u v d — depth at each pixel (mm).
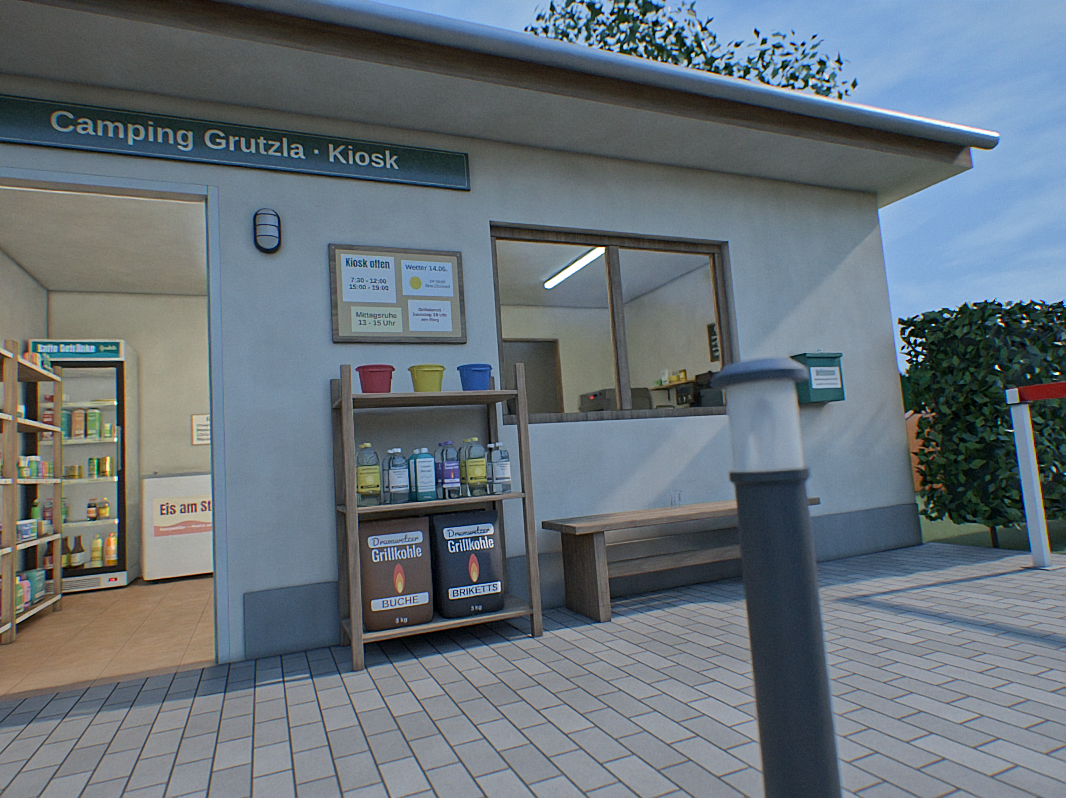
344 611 2840
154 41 2504
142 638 3245
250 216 2938
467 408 3234
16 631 3630
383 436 3055
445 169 3317
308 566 2860
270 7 2481
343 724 1949
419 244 3237
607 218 3695
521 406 2851
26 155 2628
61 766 1792
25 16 2325
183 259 4949
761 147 3765
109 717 2151
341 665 2549
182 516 5116
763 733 981
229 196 2913
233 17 2525
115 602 4336
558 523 3071
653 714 1859
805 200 4333
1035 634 2326
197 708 2178
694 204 3956
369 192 3168
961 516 4110
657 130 3478
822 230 4362
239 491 2788
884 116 3754
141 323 5709
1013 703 1762
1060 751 1487
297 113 3070
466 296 3303
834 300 4328
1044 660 2065
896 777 1425
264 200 2970
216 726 2005
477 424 3245
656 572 3530
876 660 2175
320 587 2855
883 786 1392
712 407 3915
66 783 1685
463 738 1788
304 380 2946
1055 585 3007
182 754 1815
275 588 2798
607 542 3452
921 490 4300
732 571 3727
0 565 4315
